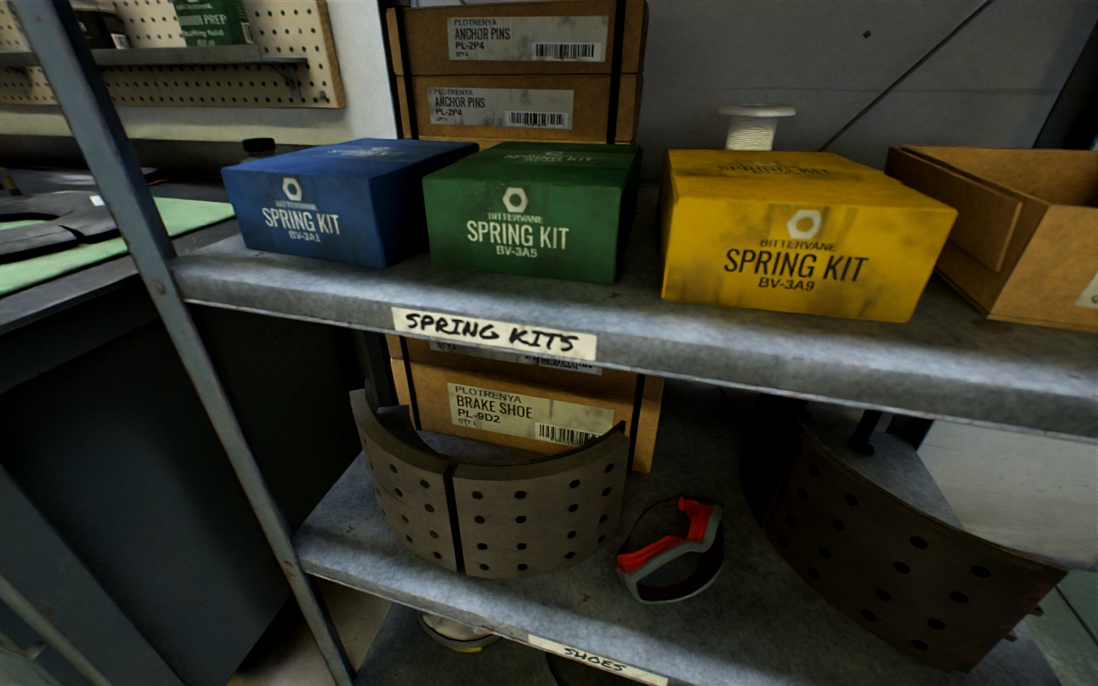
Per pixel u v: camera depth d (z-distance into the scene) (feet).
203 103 2.737
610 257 1.079
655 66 2.055
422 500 1.640
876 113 1.910
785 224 0.898
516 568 1.744
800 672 1.496
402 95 1.859
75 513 1.680
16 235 1.653
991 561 1.260
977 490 2.602
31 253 1.679
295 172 1.186
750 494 2.046
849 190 0.954
